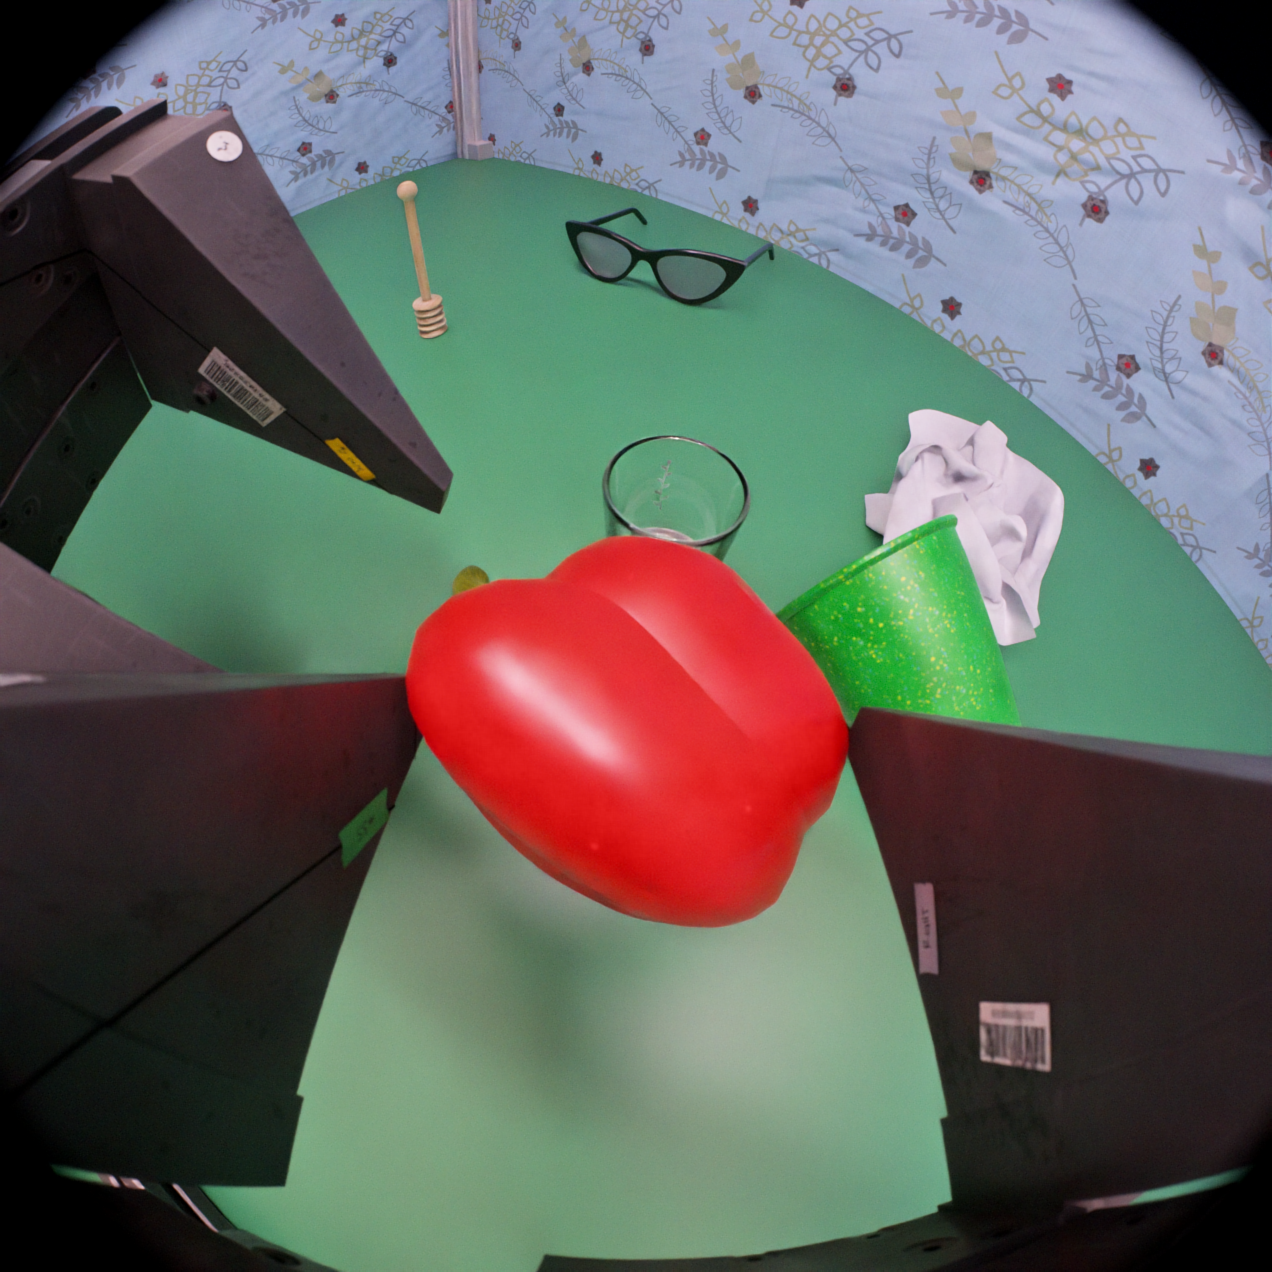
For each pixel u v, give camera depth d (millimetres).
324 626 199
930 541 147
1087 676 229
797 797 87
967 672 145
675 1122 132
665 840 74
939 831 65
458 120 468
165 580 199
